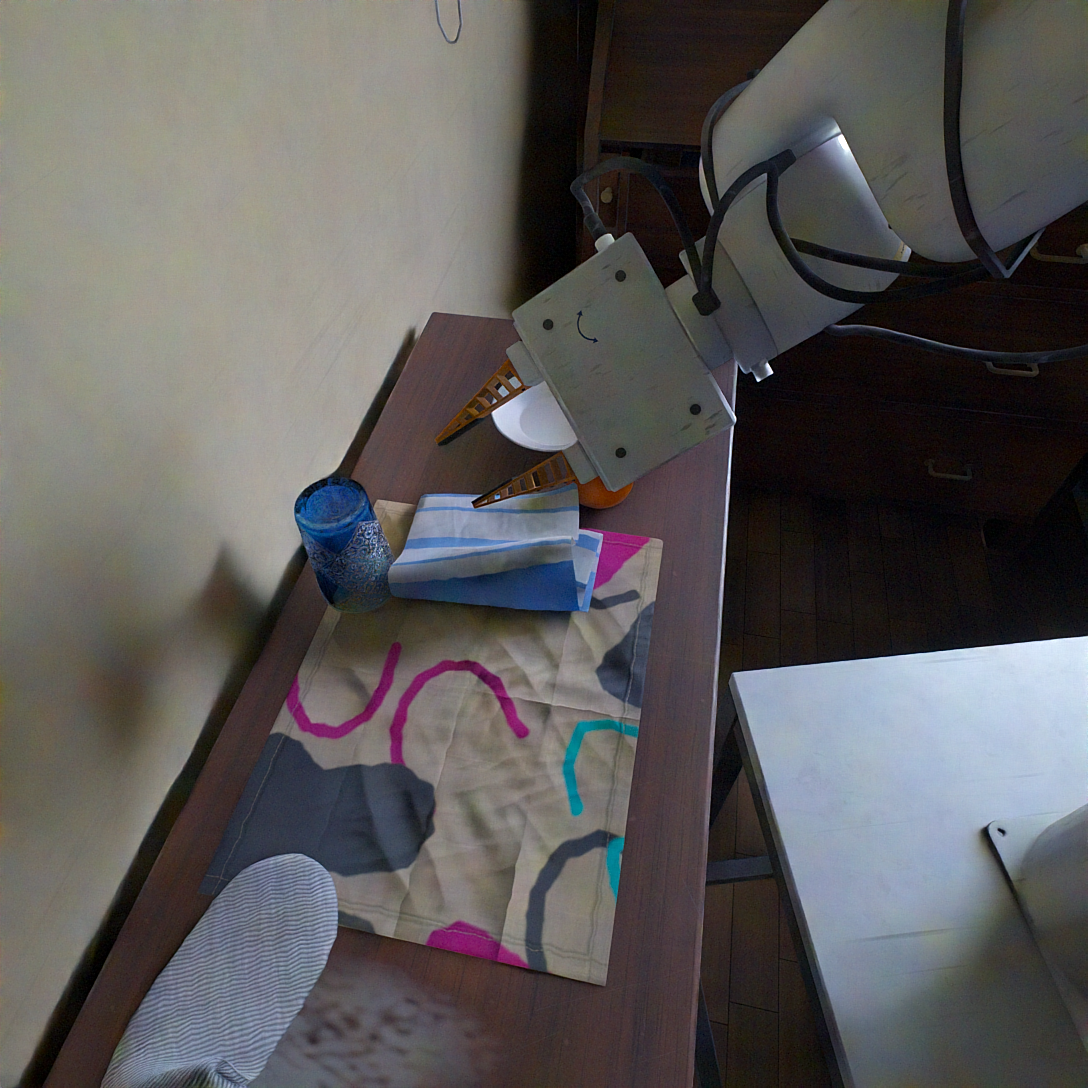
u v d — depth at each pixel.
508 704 0.473
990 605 1.451
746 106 0.338
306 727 0.467
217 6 0.396
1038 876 0.430
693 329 0.392
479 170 0.900
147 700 0.421
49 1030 0.381
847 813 0.478
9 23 0.282
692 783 0.439
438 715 0.470
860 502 1.628
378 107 0.603
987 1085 0.388
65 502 0.342
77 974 0.396
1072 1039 0.400
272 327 0.494
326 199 0.541
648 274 0.396
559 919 0.394
